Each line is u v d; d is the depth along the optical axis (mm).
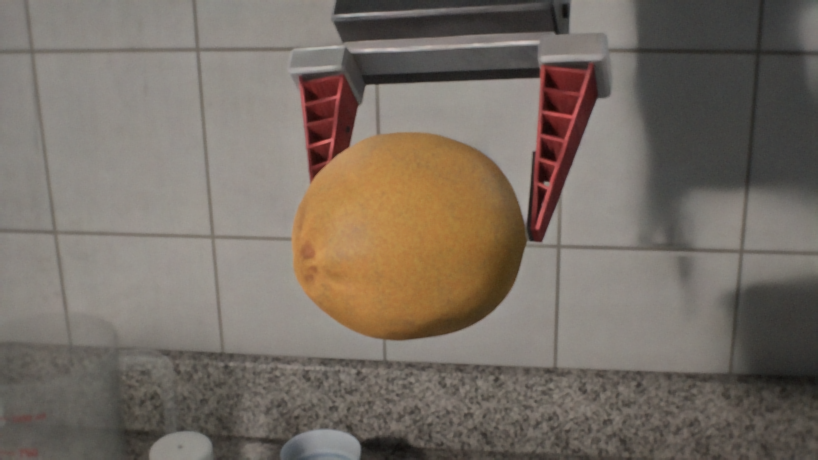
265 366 840
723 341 803
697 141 756
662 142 759
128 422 876
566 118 374
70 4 787
